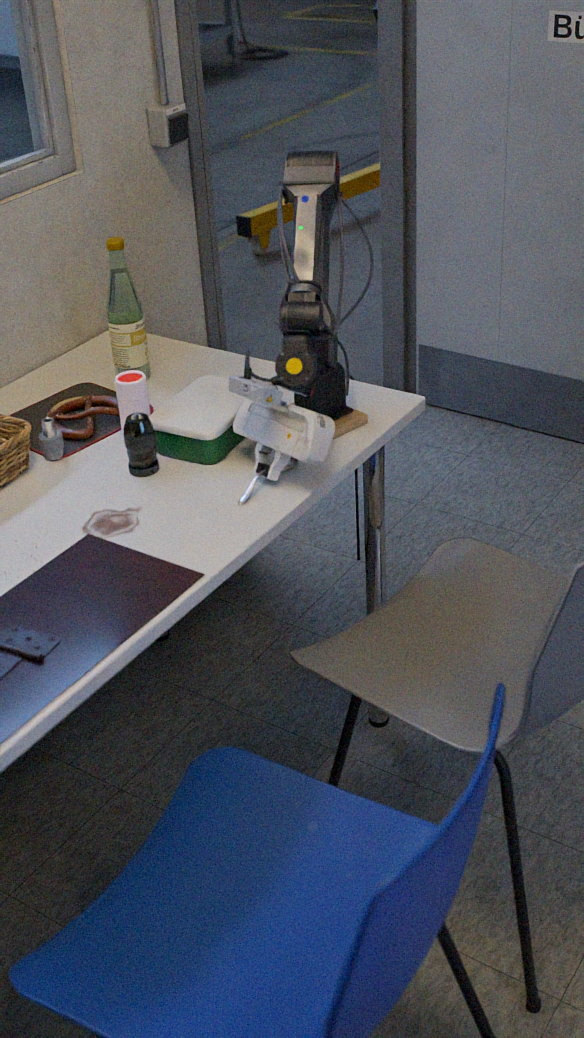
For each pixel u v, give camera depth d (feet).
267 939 4.778
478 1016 5.427
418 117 10.516
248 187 18.814
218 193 18.627
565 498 10.306
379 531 7.130
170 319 8.460
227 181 19.167
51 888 6.935
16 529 5.800
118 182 7.642
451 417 11.717
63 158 7.251
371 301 14.427
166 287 8.329
